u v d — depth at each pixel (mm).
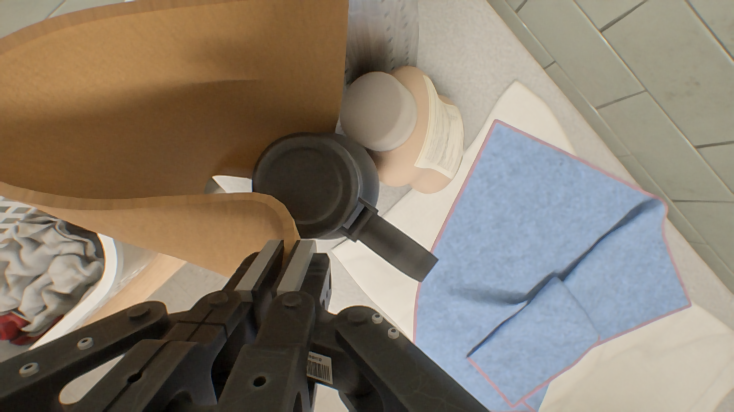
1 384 69
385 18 213
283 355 68
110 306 851
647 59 423
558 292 391
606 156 404
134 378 64
